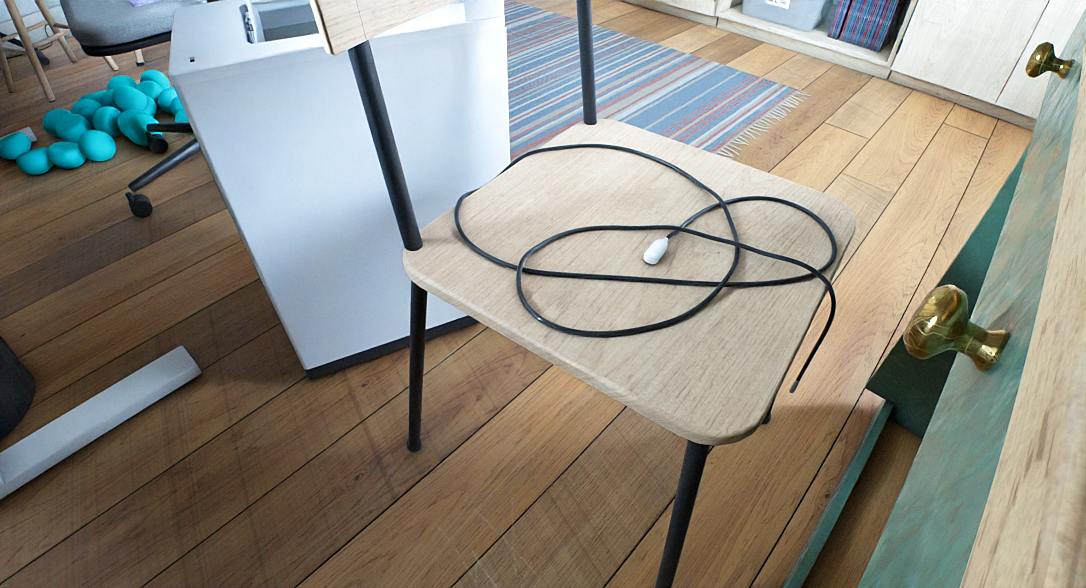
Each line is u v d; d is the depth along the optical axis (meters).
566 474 0.864
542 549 0.778
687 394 0.435
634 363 0.457
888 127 1.749
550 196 0.629
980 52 1.735
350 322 0.928
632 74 1.975
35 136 1.645
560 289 0.519
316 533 0.785
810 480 0.858
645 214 0.607
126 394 0.902
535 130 1.657
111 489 0.817
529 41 2.199
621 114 1.745
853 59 2.083
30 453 0.811
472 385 0.986
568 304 0.505
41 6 1.869
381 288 0.912
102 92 1.708
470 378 0.997
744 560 0.768
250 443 0.889
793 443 0.907
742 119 1.741
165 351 1.024
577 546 0.782
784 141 1.655
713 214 0.610
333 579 0.739
